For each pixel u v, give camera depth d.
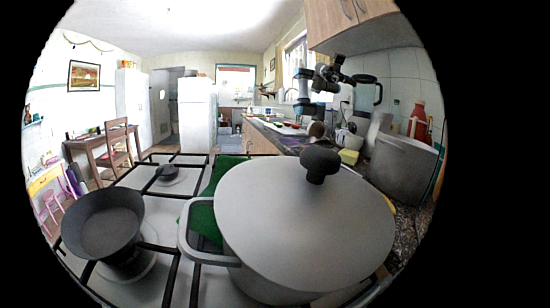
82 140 0.964
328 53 0.659
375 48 0.366
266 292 0.051
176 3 0.976
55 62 0.461
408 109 0.277
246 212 0.074
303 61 1.308
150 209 0.219
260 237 0.058
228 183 0.109
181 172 0.367
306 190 0.086
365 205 0.063
